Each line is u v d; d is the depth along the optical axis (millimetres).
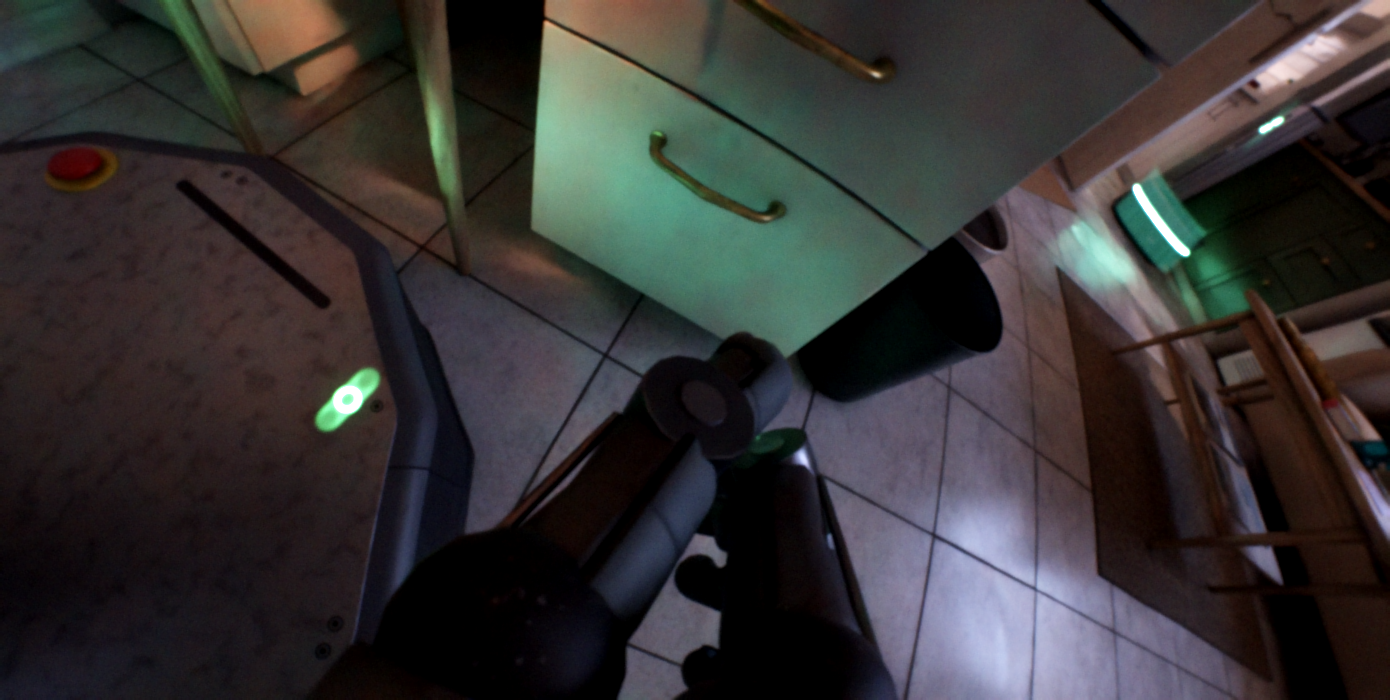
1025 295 1130
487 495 470
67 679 140
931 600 606
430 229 577
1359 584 669
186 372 209
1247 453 1494
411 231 565
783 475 77
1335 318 1409
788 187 347
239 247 248
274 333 238
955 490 716
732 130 324
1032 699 591
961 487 724
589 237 516
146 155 246
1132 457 1016
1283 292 1534
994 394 872
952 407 800
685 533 51
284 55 518
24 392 173
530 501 51
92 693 142
